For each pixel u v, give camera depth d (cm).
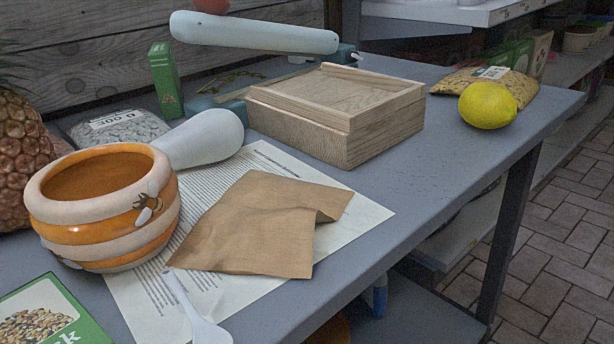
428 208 46.9
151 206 37.1
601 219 172.6
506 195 87.7
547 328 127.9
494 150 58.1
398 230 43.8
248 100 66.7
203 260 41.0
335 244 42.3
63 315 31.7
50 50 74.0
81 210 34.0
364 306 114.7
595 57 180.9
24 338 30.0
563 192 191.3
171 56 75.9
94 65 79.9
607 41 203.0
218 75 99.6
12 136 41.7
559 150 198.3
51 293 33.9
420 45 135.0
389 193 50.1
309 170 56.1
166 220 39.5
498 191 170.9
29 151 43.4
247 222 42.1
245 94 68.9
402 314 111.6
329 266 39.6
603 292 138.8
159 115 78.2
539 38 137.4
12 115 41.7
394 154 58.8
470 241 144.6
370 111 54.1
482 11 94.8
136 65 85.5
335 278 38.2
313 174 55.1
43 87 75.3
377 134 57.1
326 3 118.8
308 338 89.5
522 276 147.3
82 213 34.0
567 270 148.5
